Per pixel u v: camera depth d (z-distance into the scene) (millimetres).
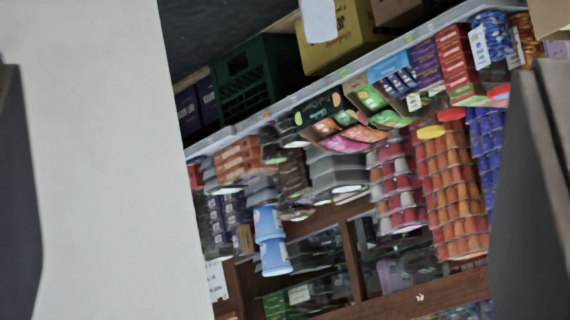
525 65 3658
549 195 122
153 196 1573
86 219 1511
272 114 4339
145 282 1534
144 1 1647
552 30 3484
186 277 1569
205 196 5084
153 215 1566
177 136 1618
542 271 125
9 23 1524
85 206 1515
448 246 4061
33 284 151
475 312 4276
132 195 1557
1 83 136
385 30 4217
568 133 128
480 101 3711
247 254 4952
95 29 1592
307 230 4848
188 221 1593
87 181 1526
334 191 4430
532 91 136
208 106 4863
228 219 4966
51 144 1512
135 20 1630
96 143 1548
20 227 143
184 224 1588
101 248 1512
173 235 1574
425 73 3790
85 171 1528
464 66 3652
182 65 4663
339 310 4710
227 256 5174
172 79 4811
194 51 4528
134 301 1518
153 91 1616
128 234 1538
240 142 4580
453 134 4057
